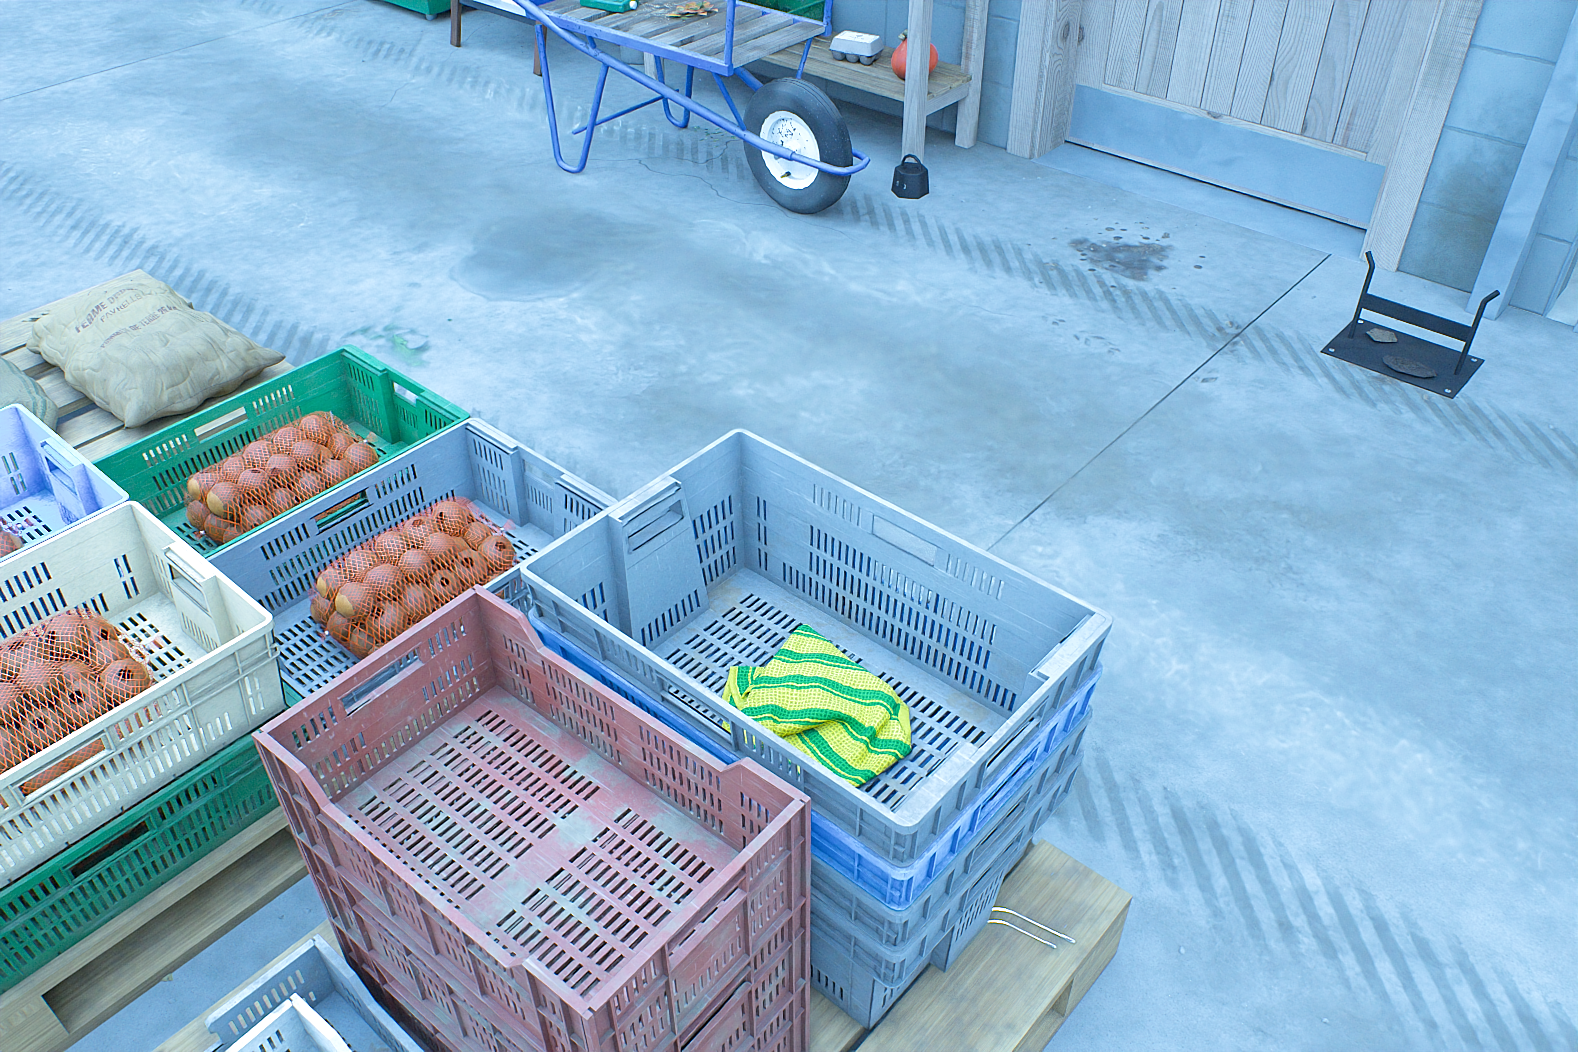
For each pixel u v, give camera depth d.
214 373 2.630
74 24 5.136
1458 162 3.149
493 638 1.496
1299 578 2.423
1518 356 3.042
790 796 1.227
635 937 1.283
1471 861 1.916
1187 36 3.631
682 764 1.344
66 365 2.673
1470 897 1.866
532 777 1.446
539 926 1.294
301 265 3.462
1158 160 3.873
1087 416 2.857
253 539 2.056
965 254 3.475
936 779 1.274
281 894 1.890
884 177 3.875
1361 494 2.625
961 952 1.640
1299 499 2.614
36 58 4.819
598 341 3.131
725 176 3.891
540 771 1.453
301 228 3.641
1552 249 3.101
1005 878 1.758
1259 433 2.800
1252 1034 1.703
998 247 3.506
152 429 2.597
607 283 3.364
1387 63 3.307
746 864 1.172
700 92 4.450
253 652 1.670
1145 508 2.595
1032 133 3.929
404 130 4.207
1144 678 2.222
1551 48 2.894
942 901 1.422
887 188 3.813
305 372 2.468
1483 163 3.112
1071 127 4.019
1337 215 3.585
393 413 2.501
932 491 2.646
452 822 1.397
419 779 1.445
